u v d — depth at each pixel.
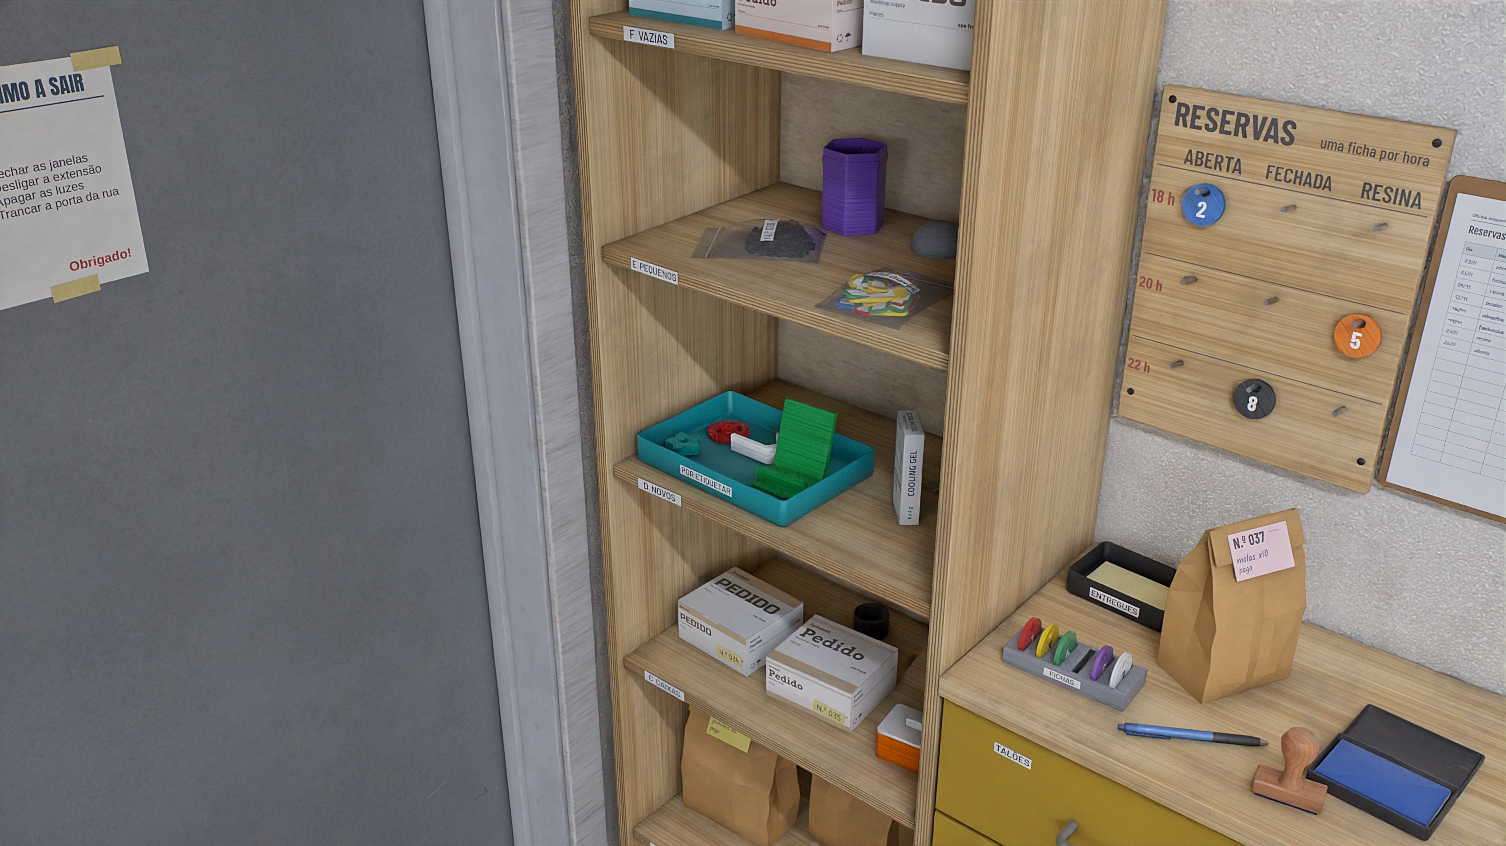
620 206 1.517
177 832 1.546
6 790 1.367
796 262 1.465
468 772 1.902
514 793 1.970
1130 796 1.284
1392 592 1.401
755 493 1.517
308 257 1.452
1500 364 1.239
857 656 1.675
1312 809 1.207
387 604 1.689
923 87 1.164
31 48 1.177
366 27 1.424
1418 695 1.360
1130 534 1.586
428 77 1.503
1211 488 1.495
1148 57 1.333
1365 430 1.334
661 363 1.654
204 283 1.368
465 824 1.931
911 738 1.569
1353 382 1.325
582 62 1.412
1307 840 1.183
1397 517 1.369
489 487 1.724
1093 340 1.437
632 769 1.867
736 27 1.319
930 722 1.424
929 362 1.266
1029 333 1.312
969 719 1.387
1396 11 1.206
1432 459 1.309
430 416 1.652
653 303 1.610
